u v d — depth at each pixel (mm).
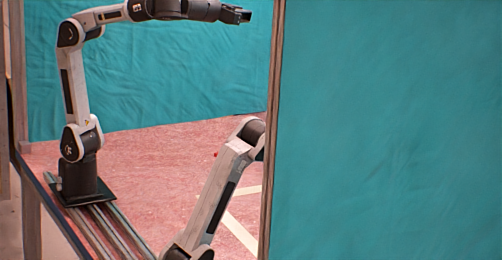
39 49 2848
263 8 3095
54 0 2811
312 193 1582
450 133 1653
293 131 1522
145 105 3047
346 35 1502
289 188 1557
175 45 3019
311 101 1516
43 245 4054
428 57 1580
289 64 1476
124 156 2892
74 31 2423
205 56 3071
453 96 1627
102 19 2402
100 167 2823
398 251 1706
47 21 2826
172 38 3006
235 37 3094
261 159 2048
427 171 1663
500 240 1795
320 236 1624
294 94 1498
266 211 1578
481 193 1737
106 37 2912
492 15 1603
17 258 3959
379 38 1527
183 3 2341
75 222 2533
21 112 2861
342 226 1636
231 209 2646
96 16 2408
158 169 2830
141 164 2852
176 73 3055
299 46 1471
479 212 1752
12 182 4516
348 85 1538
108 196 2617
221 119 3158
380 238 1678
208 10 2366
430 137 1640
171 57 3028
